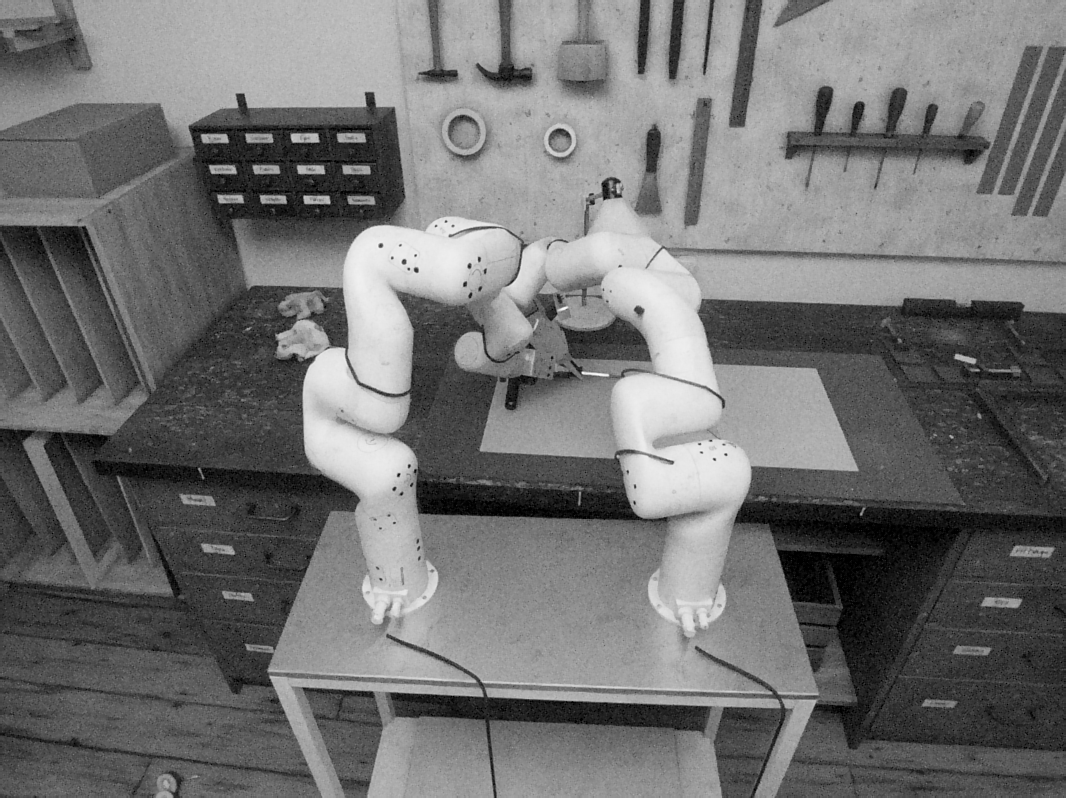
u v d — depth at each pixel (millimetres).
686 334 971
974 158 1555
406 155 1754
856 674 1733
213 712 1870
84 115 1551
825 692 1735
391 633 1076
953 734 1663
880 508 1221
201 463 1354
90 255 1534
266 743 1798
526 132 1654
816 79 1516
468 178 1735
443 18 1527
